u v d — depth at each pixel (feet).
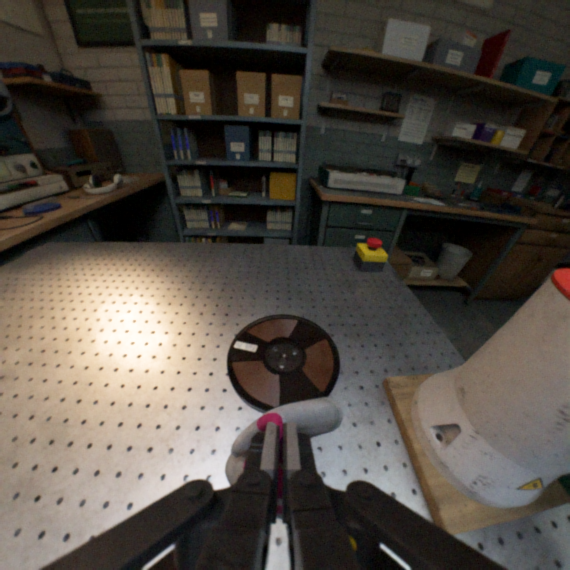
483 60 3.380
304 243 6.349
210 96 3.349
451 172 5.143
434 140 4.658
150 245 1.948
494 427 0.493
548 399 0.382
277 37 3.146
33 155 2.616
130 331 1.099
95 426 0.707
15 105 2.711
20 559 0.415
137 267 1.622
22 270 1.475
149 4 2.647
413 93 4.058
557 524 0.533
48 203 2.384
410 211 3.860
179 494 0.175
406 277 5.661
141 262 1.688
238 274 1.634
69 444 0.653
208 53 3.139
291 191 4.648
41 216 2.058
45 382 0.810
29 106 2.930
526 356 0.430
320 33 3.435
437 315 5.239
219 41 2.842
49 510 0.503
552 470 0.417
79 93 3.309
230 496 0.178
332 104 3.853
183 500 0.169
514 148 4.181
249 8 3.144
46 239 2.084
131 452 0.659
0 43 2.393
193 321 1.204
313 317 1.306
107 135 3.943
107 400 0.791
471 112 4.270
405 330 1.257
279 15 3.226
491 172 5.137
